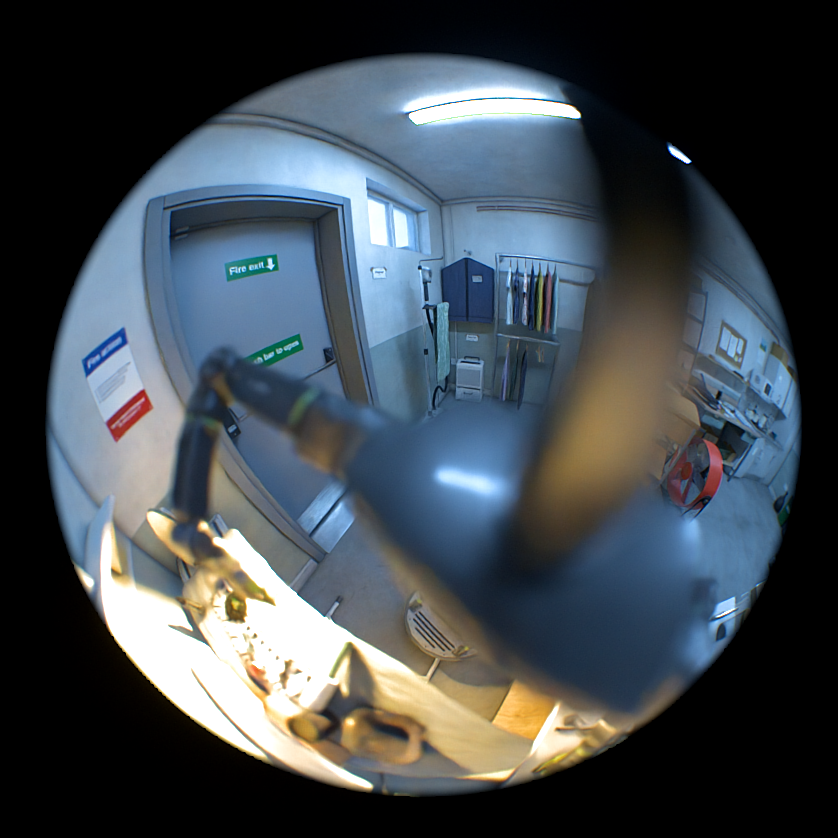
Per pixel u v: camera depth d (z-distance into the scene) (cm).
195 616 19.1
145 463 27.8
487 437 16.7
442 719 12.2
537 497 6.5
